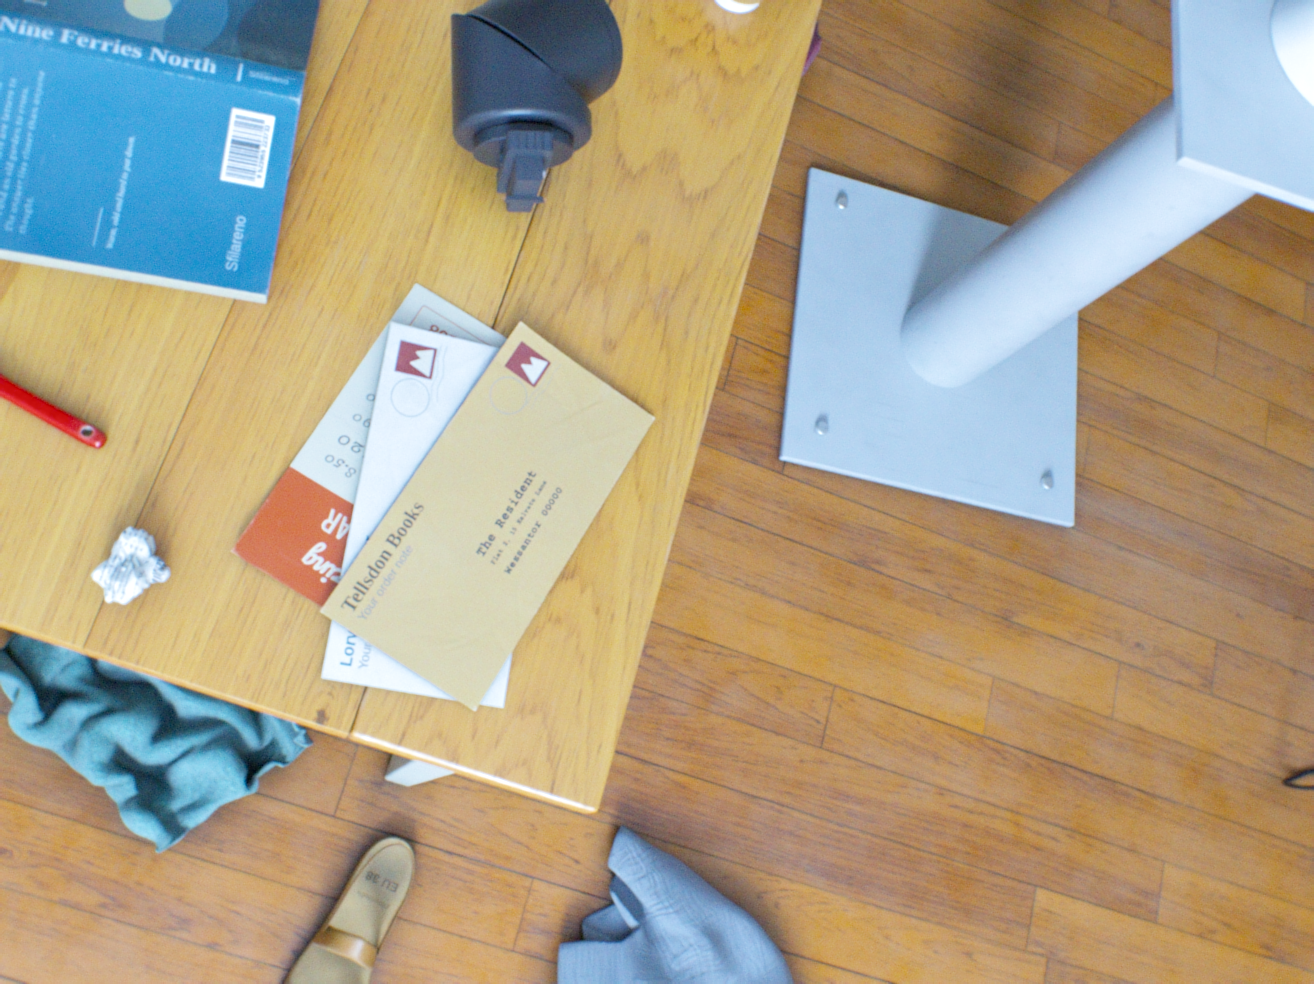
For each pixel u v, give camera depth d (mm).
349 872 1400
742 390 1713
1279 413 1984
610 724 777
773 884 1536
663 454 838
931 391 1787
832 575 1675
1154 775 1735
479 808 1460
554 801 761
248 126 785
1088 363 1899
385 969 1383
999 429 1803
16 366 732
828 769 1598
